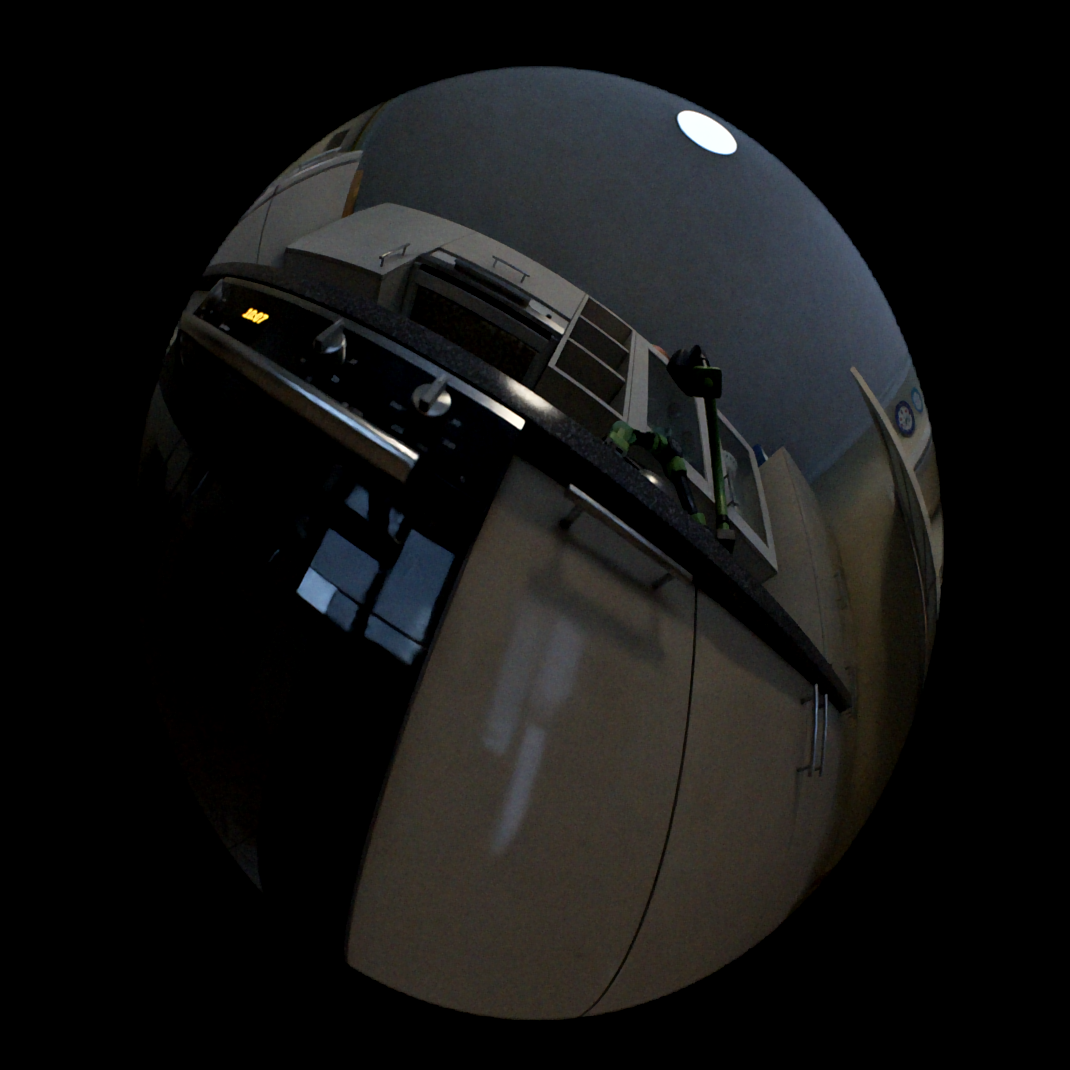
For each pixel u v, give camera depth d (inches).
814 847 13.69
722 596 16.77
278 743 5.11
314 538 7.52
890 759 18.04
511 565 11.98
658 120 28.89
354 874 4.54
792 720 17.04
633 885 8.56
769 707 16.06
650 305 69.01
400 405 10.41
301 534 7.35
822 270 37.49
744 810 12.13
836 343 49.29
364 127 27.23
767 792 13.36
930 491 41.09
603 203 53.30
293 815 4.47
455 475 10.34
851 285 32.31
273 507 7.13
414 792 7.57
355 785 5.73
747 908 8.98
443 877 6.65
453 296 38.68
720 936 7.57
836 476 69.14
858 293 31.81
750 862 10.77
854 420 59.73
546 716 10.32
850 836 16.80
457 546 9.45
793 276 45.19
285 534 7.10
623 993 4.80
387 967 3.43
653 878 8.94
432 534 9.23
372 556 8.17
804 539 45.45
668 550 15.71
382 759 6.33
